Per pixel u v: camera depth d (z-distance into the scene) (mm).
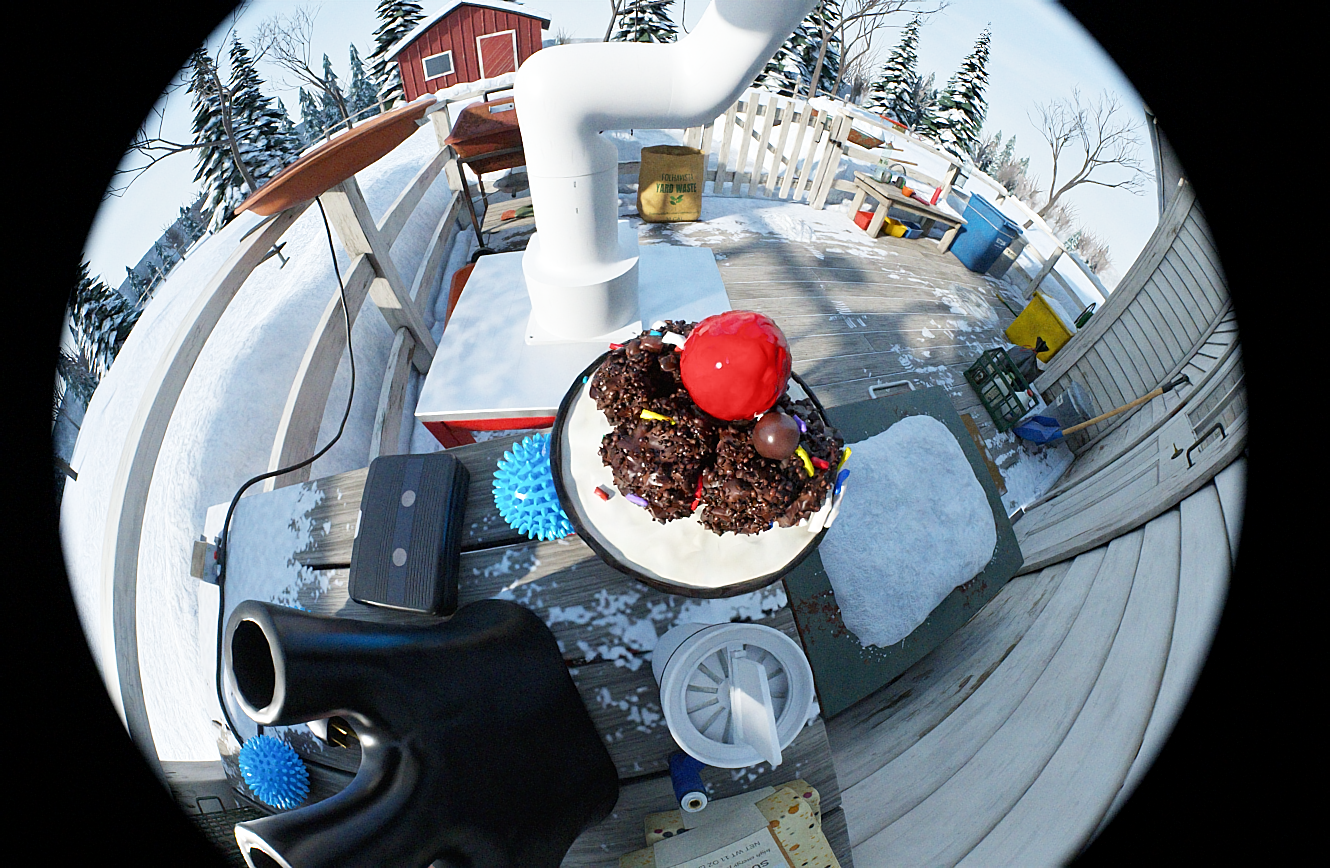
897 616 363
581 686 186
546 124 178
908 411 556
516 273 422
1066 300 1827
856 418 538
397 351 922
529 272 306
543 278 301
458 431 346
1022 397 1208
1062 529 561
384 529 194
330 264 890
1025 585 464
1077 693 106
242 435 482
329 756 119
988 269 2399
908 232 2262
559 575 221
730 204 2137
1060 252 1579
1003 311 2020
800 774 154
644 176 1651
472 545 228
